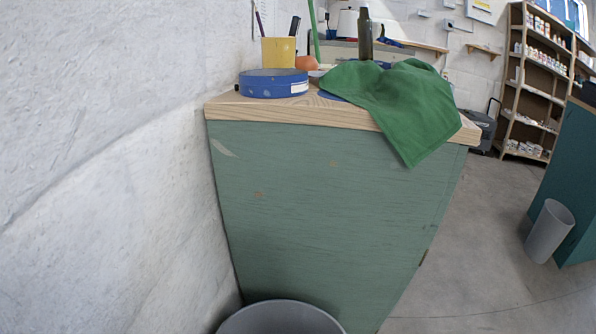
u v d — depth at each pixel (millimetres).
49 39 98
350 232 416
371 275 466
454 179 327
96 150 186
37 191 119
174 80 285
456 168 318
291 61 464
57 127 134
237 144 372
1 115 74
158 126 275
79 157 165
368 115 305
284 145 357
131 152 235
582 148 681
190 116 337
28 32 75
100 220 192
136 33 196
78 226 163
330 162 356
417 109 289
